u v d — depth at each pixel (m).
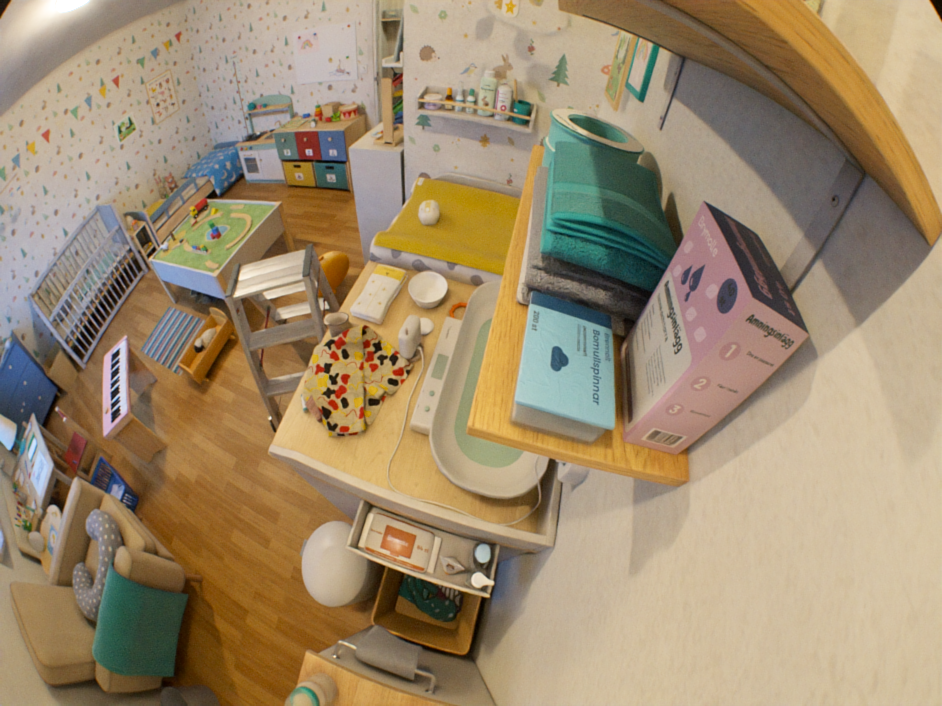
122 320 1.864
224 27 1.763
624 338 0.319
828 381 0.109
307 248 1.288
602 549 0.379
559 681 0.339
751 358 0.148
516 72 0.923
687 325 0.186
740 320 0.134
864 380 0.079
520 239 0.387
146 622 0.617
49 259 1.062
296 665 1.014
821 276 0.119
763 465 0.156
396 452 0.742
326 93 2.491
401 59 0.947
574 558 0.463
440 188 1.238
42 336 1.114
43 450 0.675
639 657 0.213
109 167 1.541
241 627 1.041
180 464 1.396
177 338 1.843
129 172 1.854
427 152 1.254
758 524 0.145
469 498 0.704
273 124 2.762
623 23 0.237
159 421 1.496
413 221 1.152
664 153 0.399
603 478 0.448
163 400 1.577
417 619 1.221
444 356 0.848
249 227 1.842
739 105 0.197
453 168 1.290
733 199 0.226
